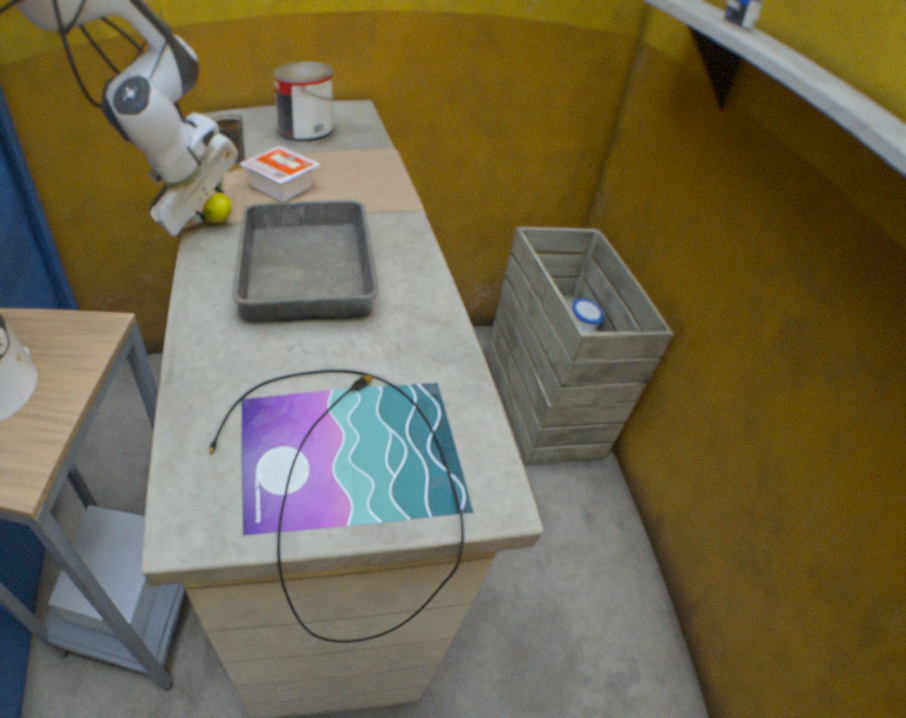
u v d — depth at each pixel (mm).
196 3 1149
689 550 1378
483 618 1487
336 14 1202
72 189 1524
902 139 487
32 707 1394
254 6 1171
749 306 1043
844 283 759
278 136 1250
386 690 1248
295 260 943
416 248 961
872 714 738
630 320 1487
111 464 1826
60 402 832
